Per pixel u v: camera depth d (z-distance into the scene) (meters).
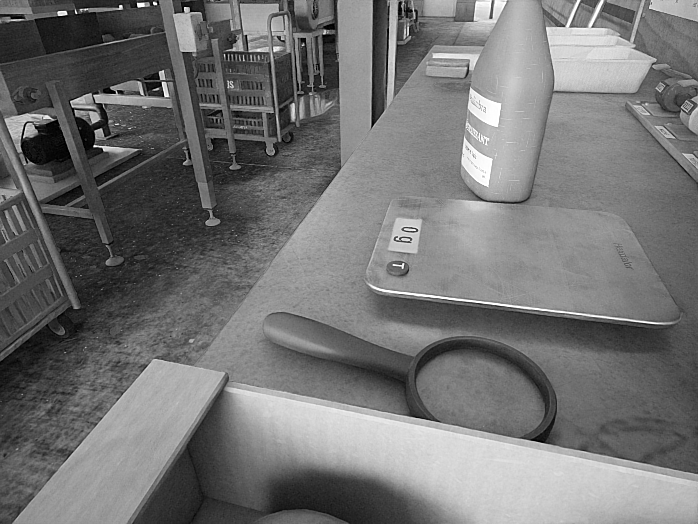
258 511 0.213
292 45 3.125
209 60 2.712
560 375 0.289
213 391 0.164
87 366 1.544
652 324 0.304
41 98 1.658
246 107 3.042
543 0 4.331
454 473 0.162
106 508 0.129
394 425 0.157
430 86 0.992
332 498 0.191
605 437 0.250
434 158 0.618
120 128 3.874
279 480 0.194
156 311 1.789
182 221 2.428
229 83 2.991
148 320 1.744
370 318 0.337
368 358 0.285
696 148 0.606
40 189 2.729
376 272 0.356
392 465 0.169
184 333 1.679
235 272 2.014
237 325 0.332
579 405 0.269
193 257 2.123
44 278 1.490
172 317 1.758
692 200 0.500
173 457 0.143
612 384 0.282
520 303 0.321
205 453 0.198
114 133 3.710
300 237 0.440
